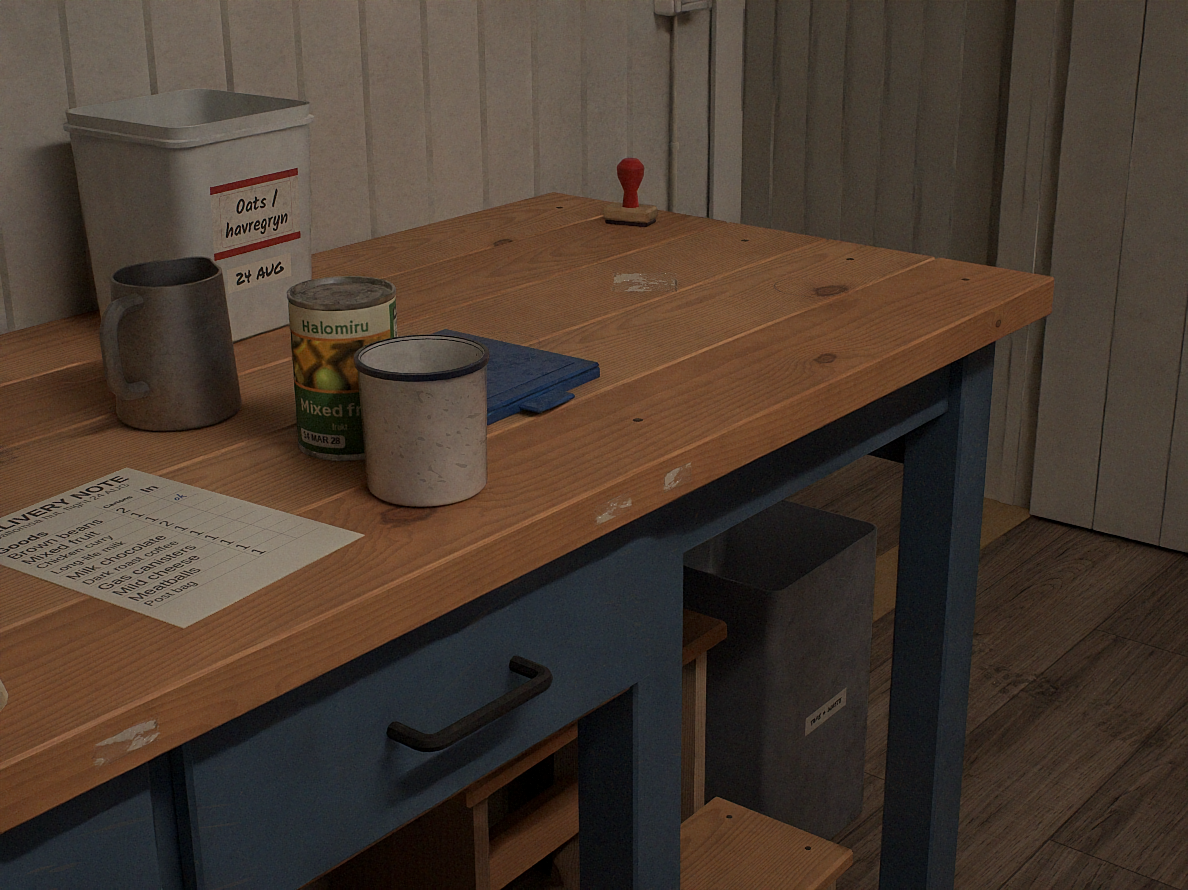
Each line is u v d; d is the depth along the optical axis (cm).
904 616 168.4
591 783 131.3
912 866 176.6
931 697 169.0
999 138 322.2
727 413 123.0
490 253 167.9
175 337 118.2
